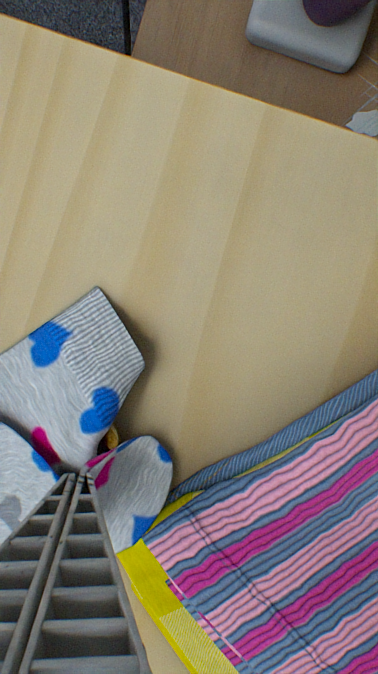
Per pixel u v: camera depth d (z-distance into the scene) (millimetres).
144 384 231
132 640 126
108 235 224
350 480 210
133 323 228
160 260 225
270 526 214
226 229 225
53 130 218
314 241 226
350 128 420
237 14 408
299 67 414
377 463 211
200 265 226
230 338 230
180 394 232
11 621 144
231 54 412
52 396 218
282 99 416
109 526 235
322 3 361
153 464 231
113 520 235
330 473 206
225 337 230
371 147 222
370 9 384
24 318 227
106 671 120
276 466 209
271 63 413
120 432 233
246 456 229
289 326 230
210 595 222
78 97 217
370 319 231
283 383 233
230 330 230
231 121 220
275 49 400
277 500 208
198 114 219
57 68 216
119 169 221
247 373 232
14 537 165
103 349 217
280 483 206
